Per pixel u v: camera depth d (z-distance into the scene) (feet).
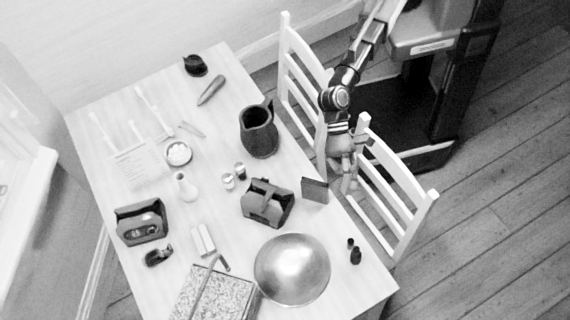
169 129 5.391
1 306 4.576
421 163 7.481
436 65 9.042
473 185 7.701
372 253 4.686
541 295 6.737
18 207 5.072
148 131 5.636
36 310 5.487
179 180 4.908
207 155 5.406
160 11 7.196
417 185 4.632
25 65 6.678
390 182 7.836
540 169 7.767
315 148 6.442
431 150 7.183
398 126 7.395
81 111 5.865
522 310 6.651
